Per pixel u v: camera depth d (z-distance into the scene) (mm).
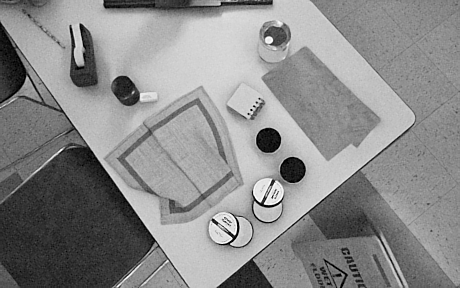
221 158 1107
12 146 1894
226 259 1061
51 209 1387
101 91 1170
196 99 1162
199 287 1045
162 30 1214
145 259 1359
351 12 2052
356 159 1122
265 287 1748
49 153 1886
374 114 1136
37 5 1226
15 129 1913
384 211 1822
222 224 1055
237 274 1760
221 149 1128
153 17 1224
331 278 1530
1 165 1873
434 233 1799
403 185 1849
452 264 1769
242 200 1097
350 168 1116
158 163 1119
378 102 1160
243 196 1099
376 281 1265
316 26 1216
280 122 1147
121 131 1142
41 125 1917
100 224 1373
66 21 1221
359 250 1299
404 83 1963
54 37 1203
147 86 1173
